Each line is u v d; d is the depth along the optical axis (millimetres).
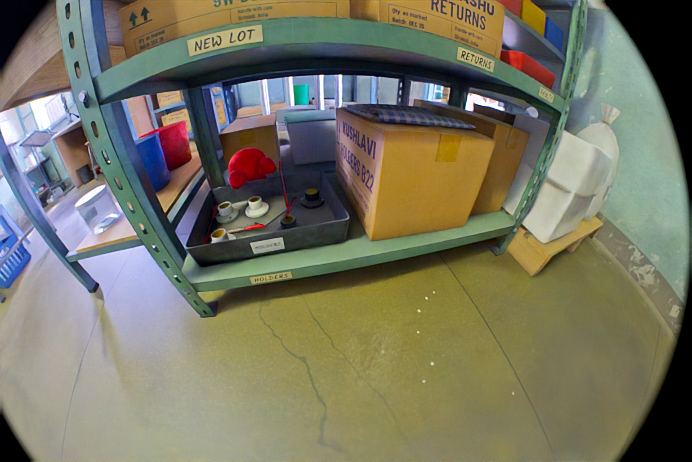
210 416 261
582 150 244
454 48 168
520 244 487
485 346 335
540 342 307
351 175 481
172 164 665
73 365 252
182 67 243
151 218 352
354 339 383
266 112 1261
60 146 1120
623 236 390
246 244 358
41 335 269
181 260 442
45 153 1298
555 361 261
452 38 189
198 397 284
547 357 276
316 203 508
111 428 187
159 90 282
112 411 214
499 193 450
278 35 146
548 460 120
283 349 370
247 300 455
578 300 355
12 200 861
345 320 416
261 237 356
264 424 262
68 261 343
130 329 368
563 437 137
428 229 427
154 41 128
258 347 371
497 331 355
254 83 1927
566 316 332
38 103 863
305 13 156
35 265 509
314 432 255
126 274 505
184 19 125
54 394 172
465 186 364
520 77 190
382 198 352
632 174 295
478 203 457
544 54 506
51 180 1575
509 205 529
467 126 335
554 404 196
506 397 246
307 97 1851
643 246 276
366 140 350
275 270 368
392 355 352
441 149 301
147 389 273
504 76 191
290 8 149
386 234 412
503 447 179
